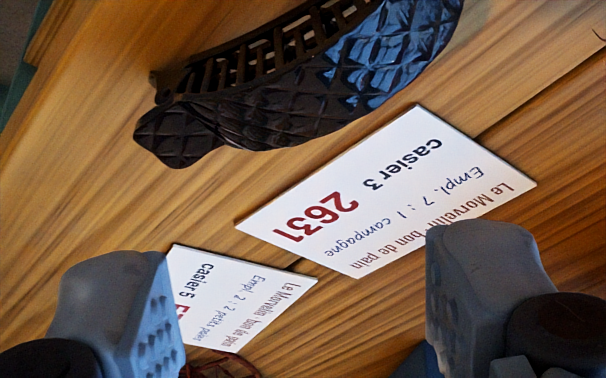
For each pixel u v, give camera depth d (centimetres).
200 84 21.1
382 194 28.6
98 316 7.9
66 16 73.5
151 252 9.4
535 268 8.3
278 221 30.1
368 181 27.8
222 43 22.3
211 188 28.6
